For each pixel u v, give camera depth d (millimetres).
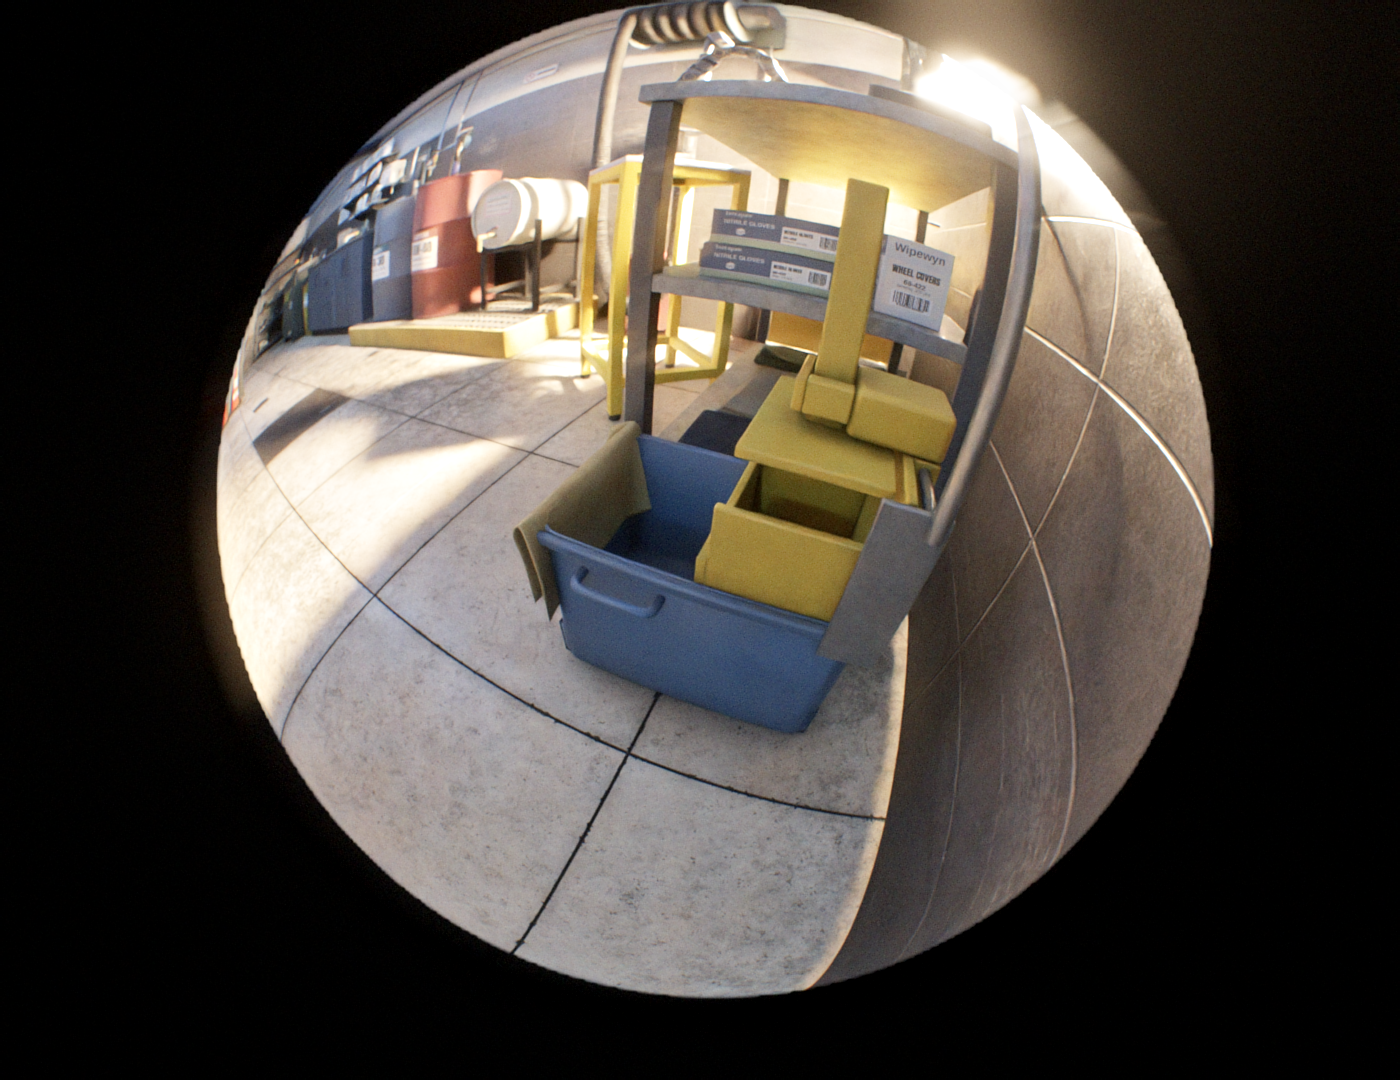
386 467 996
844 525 649
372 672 520
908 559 336
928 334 532
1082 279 283
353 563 700
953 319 930
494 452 1110
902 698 641
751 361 1439
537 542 493
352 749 381
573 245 2162
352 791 310
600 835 420
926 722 504
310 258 2295
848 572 395
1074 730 191
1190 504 116
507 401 1373
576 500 561
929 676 569
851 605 382
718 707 593
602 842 411
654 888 362
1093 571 249
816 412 406
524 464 1078
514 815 413
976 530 571
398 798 356
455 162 1431
